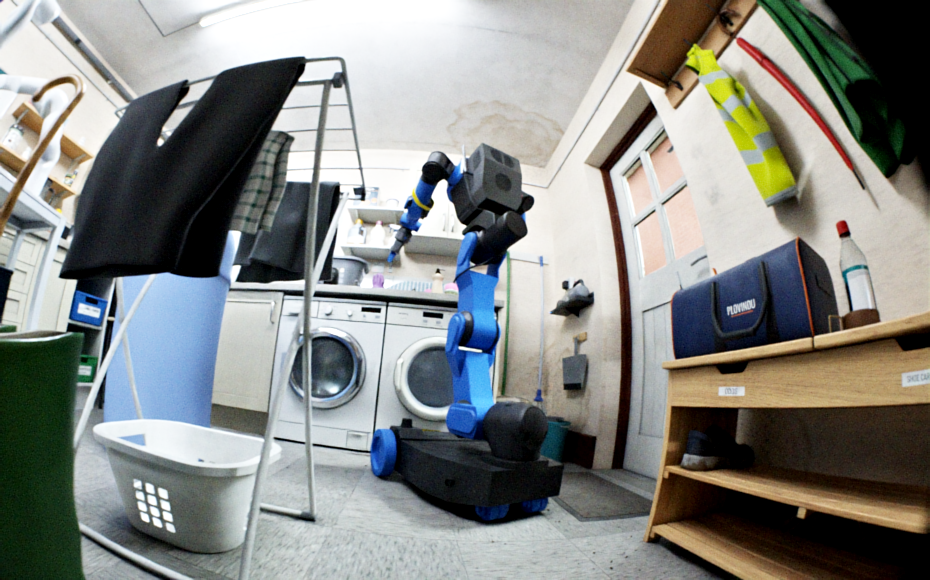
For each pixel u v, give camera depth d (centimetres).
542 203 236.6
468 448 113.8
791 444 37.7
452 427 110.4
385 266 237.4
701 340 54.2
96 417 125.1
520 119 187.8
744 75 28.9
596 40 97.0
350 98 48.6
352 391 166.9
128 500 45.7
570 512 86.6
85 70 86.6
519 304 228.9
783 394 27.4
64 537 12.9
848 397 12.4
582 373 170.1
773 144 28.2
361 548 62.4
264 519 69.2
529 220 235.5
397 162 247.2
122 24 73.6
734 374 40.9
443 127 213.2
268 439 48.2
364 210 223.0
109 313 182.8
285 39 127.9
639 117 111.3
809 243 30.4
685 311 60.4
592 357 167.8
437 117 202.5
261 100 35.3
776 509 35.9
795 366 24.9
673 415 60.7
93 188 34.8
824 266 21.8
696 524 52.1
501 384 223.8
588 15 81.5
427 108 193.9
